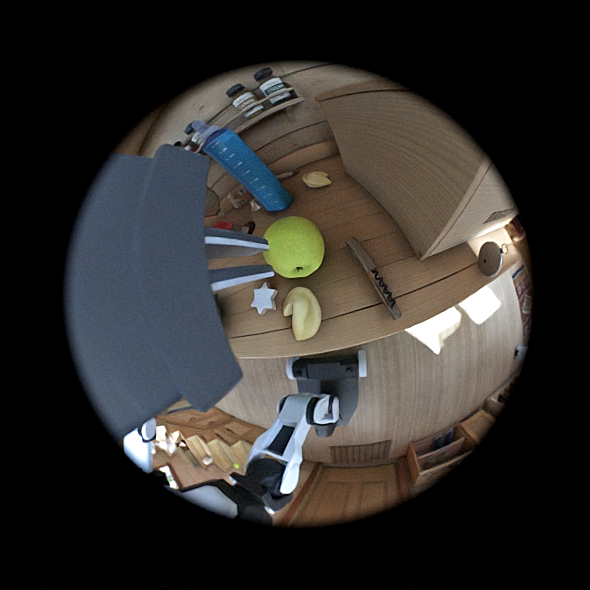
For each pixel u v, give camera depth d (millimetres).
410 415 505
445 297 98
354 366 706
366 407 732
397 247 140
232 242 57
